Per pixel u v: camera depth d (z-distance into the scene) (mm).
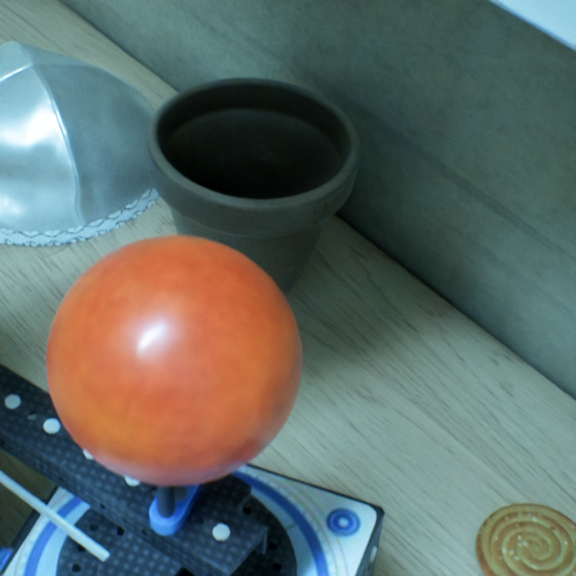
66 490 463
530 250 652
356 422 650
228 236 650
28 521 589
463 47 625
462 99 642
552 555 589
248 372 359
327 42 710
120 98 776
